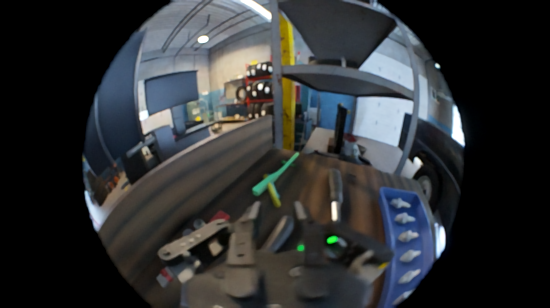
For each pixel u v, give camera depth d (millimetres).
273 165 338
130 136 244
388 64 1488
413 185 193
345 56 688
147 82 338
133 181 362
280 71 334
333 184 224
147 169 467
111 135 123
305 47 2593
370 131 3006
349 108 3085
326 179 275
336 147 886
